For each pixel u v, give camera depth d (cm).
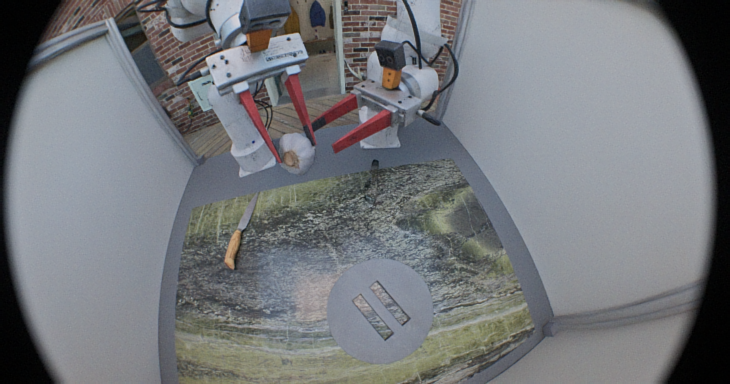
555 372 11.1
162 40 88.5
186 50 115.4
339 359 25.2
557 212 26.1
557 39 14.4
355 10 142.0
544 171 28.4
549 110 23.2
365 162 51.5
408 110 25.1
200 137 196.7
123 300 15.9
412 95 28.2
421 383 21.9
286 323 28.6
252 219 41.3
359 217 41.7
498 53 29.9
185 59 123.2
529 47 21.3
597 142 14.6
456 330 27.2
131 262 21.5
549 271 27.9
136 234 24.9
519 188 36.7
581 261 19.6
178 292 28.8
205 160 54.8
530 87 25.7
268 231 39.6
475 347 24.6
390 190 45.9
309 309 30.4
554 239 27.0
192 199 44.9
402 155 53.2
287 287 32.7
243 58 14.9
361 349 25.4
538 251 31.7
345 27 158.4
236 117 36.7
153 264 28.4
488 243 37.1
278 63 17.6
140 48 77.9
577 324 16.3
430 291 32.1
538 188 30.8
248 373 21.8
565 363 11.1
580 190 20.0
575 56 12.8
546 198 28.8
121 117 19.8
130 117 22.8
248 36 12.5
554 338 19.2
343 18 148.2
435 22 20.3
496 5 22.4
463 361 23.4
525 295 28.9
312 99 228.2
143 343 16.0
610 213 13.6
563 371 10.0
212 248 36.4
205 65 142.0
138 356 12.8
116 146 19.5
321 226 40.5
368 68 37.7
